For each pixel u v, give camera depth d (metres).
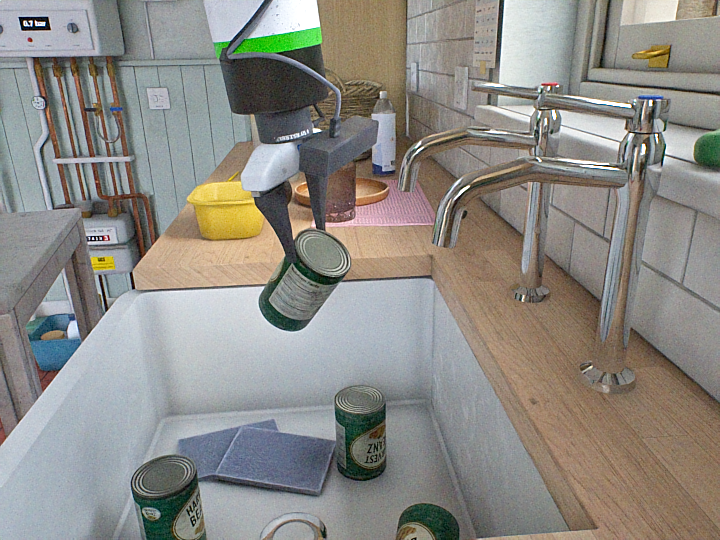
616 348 0.508
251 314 0.887
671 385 0.523
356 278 0.877
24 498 0.513
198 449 0.855
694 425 0.468
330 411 0.949
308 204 1.147
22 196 2.544
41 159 2.494
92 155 2.447
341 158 0.547
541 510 0.475
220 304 0.877
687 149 0.575
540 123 0.631
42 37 2.033
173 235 0.992
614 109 0.438
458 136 0.632
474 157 1.202
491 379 0.591
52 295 2.721
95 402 0.676
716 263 0.484
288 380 0.935
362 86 2.007
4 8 2.000
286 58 0.504
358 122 0.600
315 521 0.726
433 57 1.547
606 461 0.429
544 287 0.711
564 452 0.439
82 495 0.630
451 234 0.461
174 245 0.939
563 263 0.785
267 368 0.924
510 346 0.596
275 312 0.674
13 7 2.001
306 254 0.632
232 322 0.889
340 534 0.708
